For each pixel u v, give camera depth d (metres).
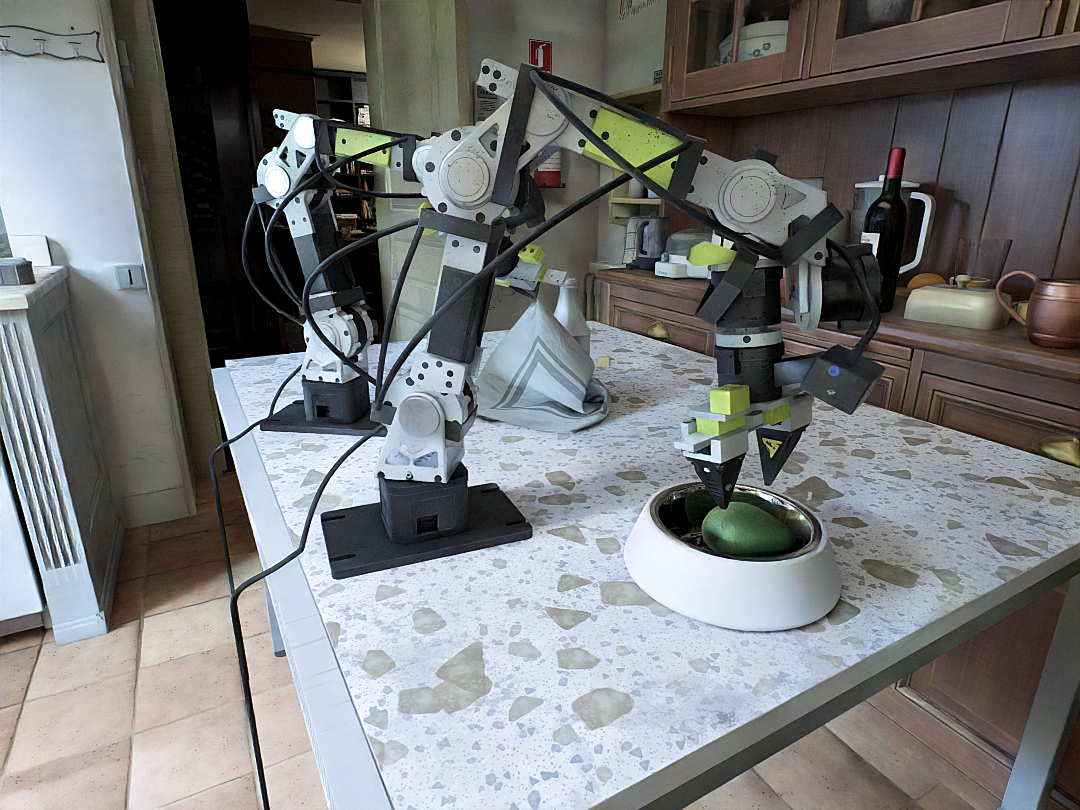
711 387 1.223
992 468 0.869
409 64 2.150
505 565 0.635
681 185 0.521
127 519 2.189
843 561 0.646
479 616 0.559
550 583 0.607
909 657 0.576
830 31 1.358
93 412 2.031
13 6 1.719
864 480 0.830
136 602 1.809
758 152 0.519
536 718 0.451
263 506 0.757
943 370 1.070
